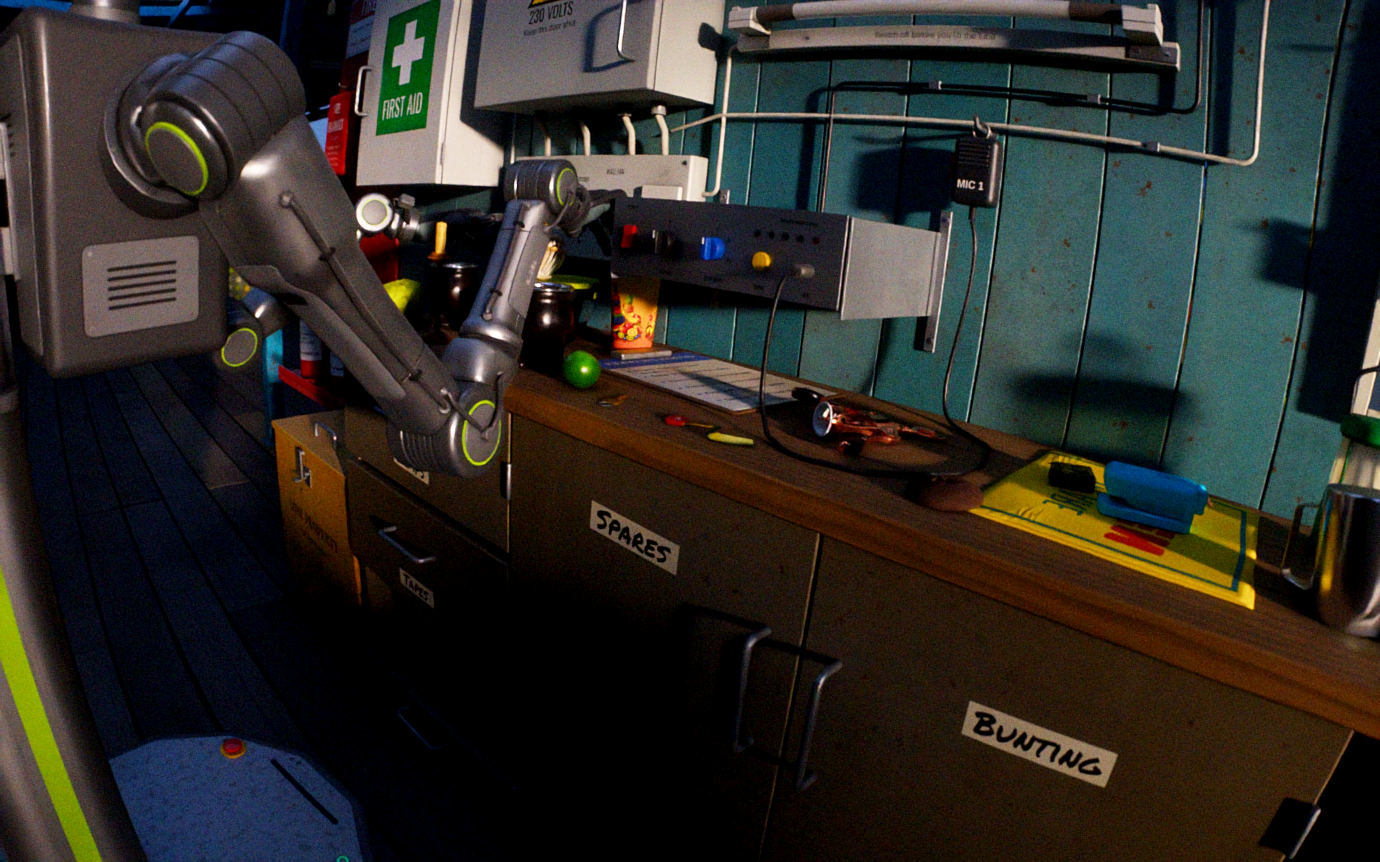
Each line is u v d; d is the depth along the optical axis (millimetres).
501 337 838
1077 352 868
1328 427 660
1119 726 514
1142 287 797
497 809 1328
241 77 426
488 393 799
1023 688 569
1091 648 526
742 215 874
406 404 713
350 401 1320
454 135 1446
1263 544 619
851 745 694
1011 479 746
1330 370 650
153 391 3751
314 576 1696
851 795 702
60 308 449
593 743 976
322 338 636
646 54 1041
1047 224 863
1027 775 573
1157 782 493
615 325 1195
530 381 964
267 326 1136
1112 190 798
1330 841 682
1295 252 657
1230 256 714
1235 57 651
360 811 953
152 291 519
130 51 438
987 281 931
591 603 922
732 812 819
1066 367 880
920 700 636
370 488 1315
